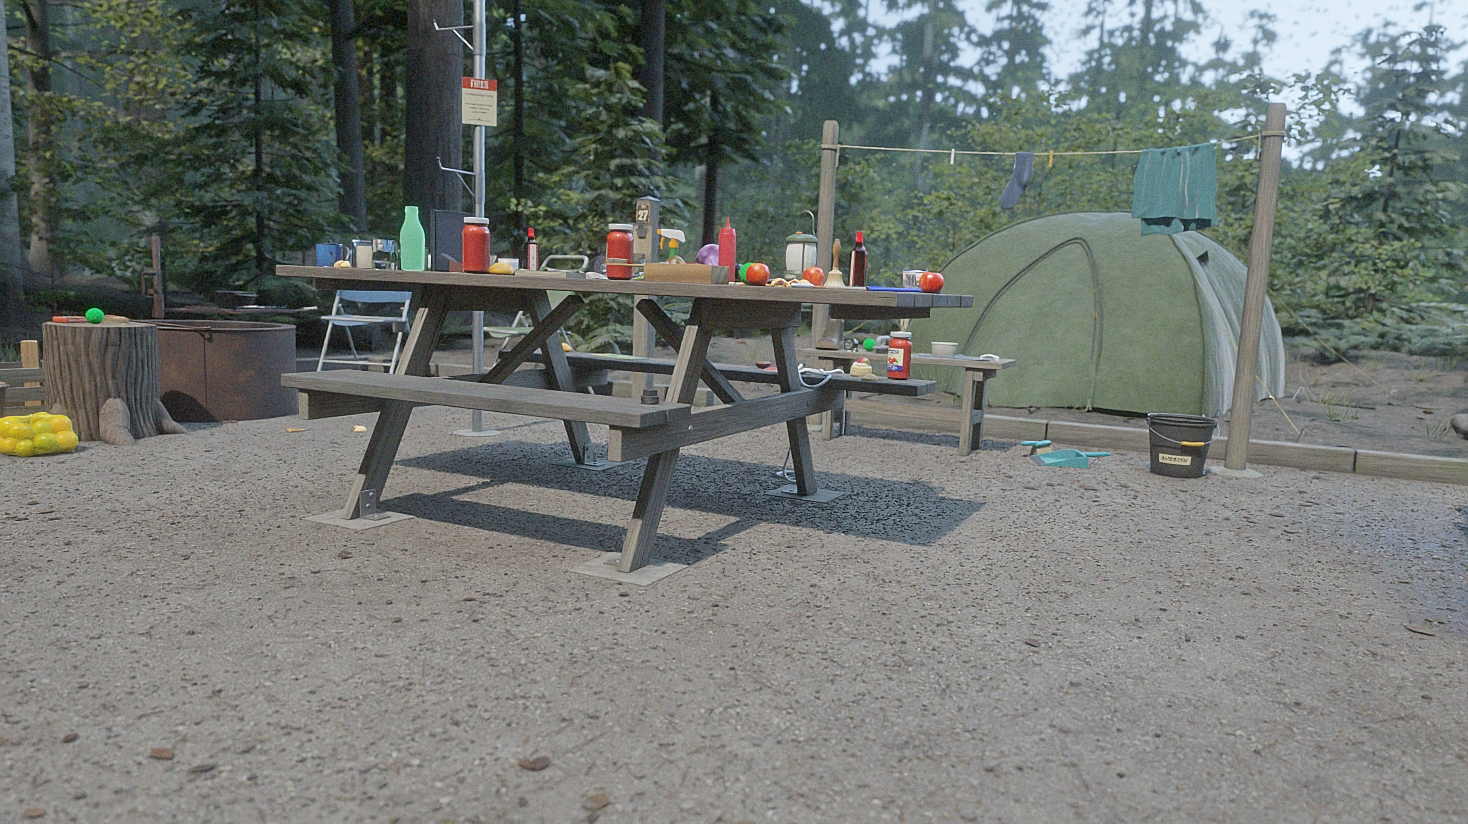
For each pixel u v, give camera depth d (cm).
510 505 333.1
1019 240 751.1
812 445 488.9
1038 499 381.1
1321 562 304.7
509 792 148.3
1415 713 193.5
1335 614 253.7
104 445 409.9
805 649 211.4
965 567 281.2
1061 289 701.3
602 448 453.8
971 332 718.3
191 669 188.7
